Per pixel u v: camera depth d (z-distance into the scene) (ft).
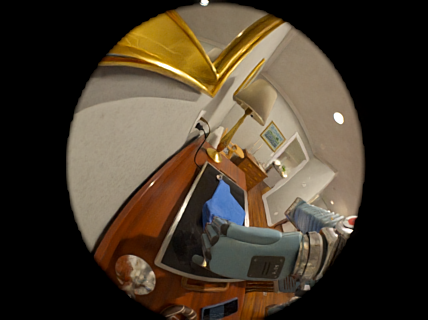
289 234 0.202
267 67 2.846
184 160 1.396
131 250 0.287
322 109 1.633
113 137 0.191
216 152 1.976
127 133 0.266
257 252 0.202
